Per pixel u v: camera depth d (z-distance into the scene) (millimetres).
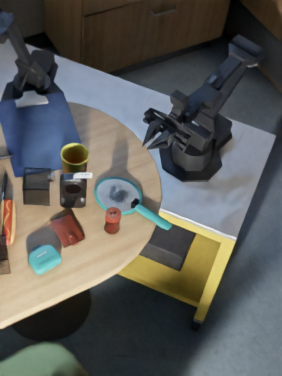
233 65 1912
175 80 3324
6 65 2296
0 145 1965
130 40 3043
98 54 2999
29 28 3226
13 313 1633
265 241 2765
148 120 1800
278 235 2792
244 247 2735
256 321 2527
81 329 2429
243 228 2795
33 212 1828
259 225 2814
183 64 3407
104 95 2256
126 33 2993
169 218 2003
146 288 2565
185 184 2050
